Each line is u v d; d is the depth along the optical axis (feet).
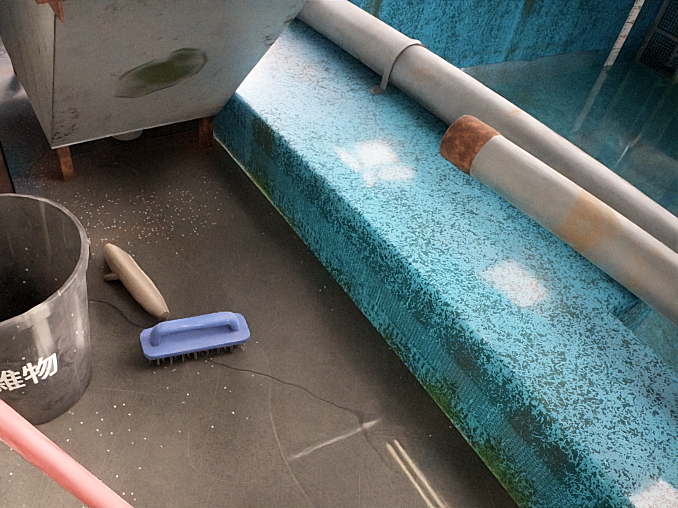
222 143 4.857
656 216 2.865
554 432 2.429
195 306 3.609
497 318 2.815
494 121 3.568
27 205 2.790
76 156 4.694
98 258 3.875
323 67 4.639
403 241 3.179
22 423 1.492
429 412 3.141
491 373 2.694
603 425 2.416
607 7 10.555
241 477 2.855
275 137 3.939
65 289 2.350
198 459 2.913
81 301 2.634
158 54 3.114
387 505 2.778
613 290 2.988
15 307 3.272
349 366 3.334
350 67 4.663
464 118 2.959
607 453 2.324
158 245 3.980
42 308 2.281
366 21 4.465
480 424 2.887
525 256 3.140
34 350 2.468
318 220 3.762
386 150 3.808
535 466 2.600
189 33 2.959
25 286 3.182
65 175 4.427
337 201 3.467
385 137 3.922
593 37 11.074
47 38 2.770
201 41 3.106
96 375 3.237
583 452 2.330
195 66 3.450
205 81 3.767
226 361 3.330
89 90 3.331
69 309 2.507
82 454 2.910
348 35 4.576
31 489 2.776
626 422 2.429
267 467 2.896
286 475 2.870
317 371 3.303
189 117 4.479
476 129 2.906
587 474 2.318
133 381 3.218
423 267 3.042
